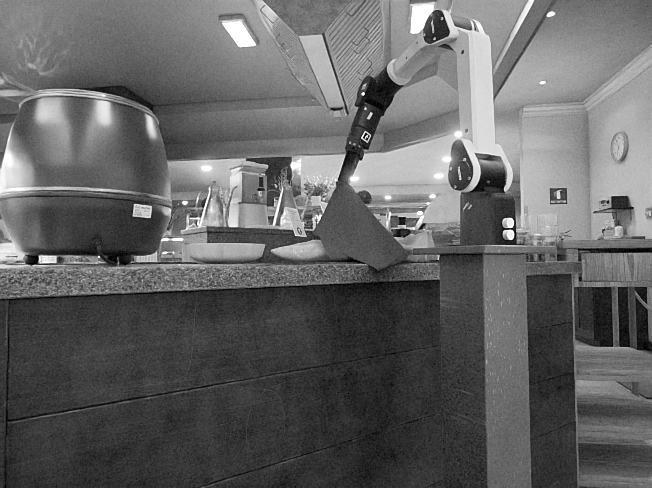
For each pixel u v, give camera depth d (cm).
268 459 84.1
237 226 178.0
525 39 205.1
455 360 76.0
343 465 94.3
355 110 399.9
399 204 433.7
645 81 449.4
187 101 412.8
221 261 142.5
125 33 289.4
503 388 72.0
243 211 178.2
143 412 71.3
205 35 292.6
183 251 175.3
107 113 92.8
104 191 89.5
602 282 179.3
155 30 285.9
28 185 87.1
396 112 386.4
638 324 452.0
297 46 241.1
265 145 434.4
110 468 68.2
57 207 86.8
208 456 77.3
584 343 491.6
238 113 412.5
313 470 89.9
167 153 448.8
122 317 70.0
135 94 393.3
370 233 100.5
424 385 109.8
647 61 440.4
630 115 478.5
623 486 175.4
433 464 110.7
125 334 70.2
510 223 72.7
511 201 74.4
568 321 153.0
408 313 107.5
